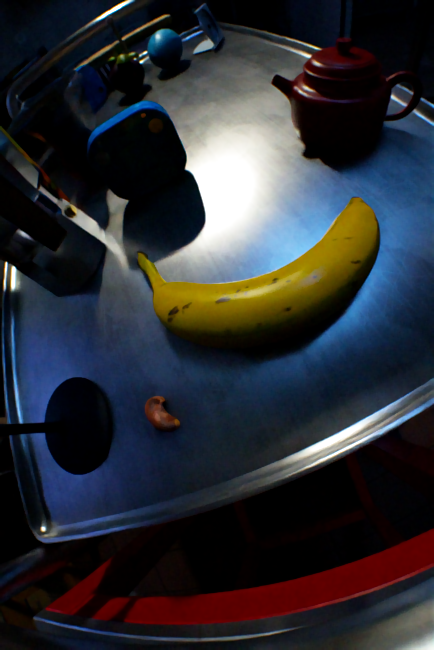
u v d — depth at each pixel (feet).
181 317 0.408
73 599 0.538
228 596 0.467
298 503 2.623
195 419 0.457
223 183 0.587
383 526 1.608
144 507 0.440
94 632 0.387
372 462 2.503
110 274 0.617
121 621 0.433
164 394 0.488
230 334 0.379
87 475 0.494
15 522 2.241
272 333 0.367
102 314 0.590
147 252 0.597
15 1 2.434
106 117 0.952
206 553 2.738
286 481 0.351
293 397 0.417
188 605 0.464
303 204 0.505
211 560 2.694
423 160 0.445
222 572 2.612
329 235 0.371
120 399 0.515
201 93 0.766
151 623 0.416
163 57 0.826
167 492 0.436
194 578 2.674
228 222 0.549
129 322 0.558
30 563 0.377
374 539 2.240
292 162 0.545
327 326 0.430
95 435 0.487
